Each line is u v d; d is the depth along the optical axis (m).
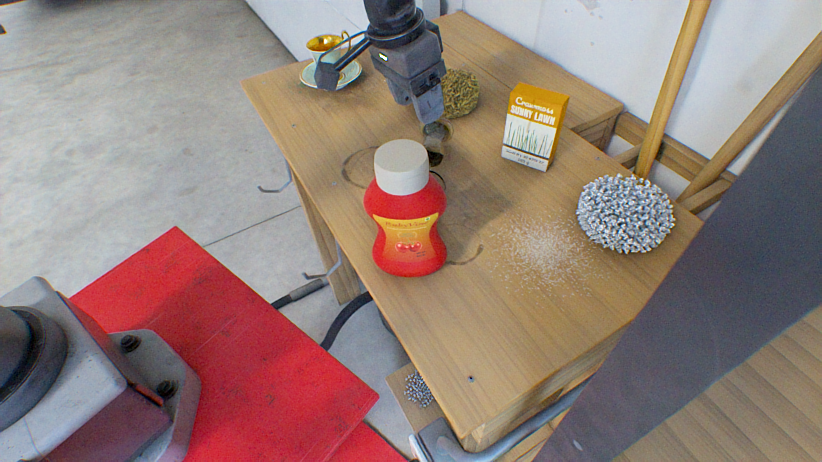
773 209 0.123
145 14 3.315
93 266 1.683
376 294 0.516
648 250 0.530
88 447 0.404
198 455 0.512
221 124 2.277
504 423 0.492
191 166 2.059
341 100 0.800
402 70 0.484
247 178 1.978
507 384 0.437
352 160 0.684
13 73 2.792
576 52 0.813
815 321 0.347
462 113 0.737
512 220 0.582
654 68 0.690
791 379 0.318
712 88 0.625
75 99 2.531
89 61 2.844
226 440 0.521
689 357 0.176
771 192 0.121
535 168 0.646
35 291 0.468
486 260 0.540
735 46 0.577
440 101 0.548
